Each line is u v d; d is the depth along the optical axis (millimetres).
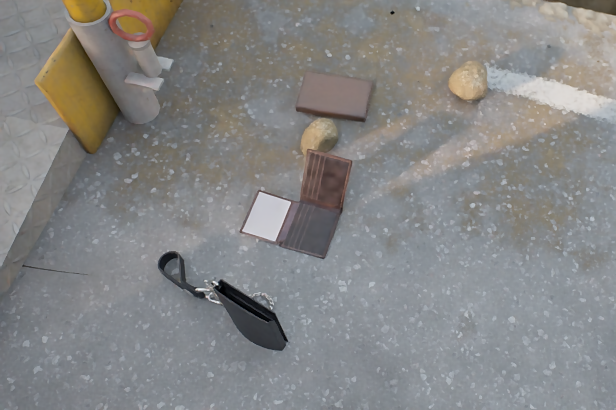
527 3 1034
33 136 760
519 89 938
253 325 644
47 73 687
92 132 800
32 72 805
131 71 766
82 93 759
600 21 1024
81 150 804
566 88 947
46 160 749
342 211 807
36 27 844
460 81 886
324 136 823
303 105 872
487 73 949
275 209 796
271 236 779
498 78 946
